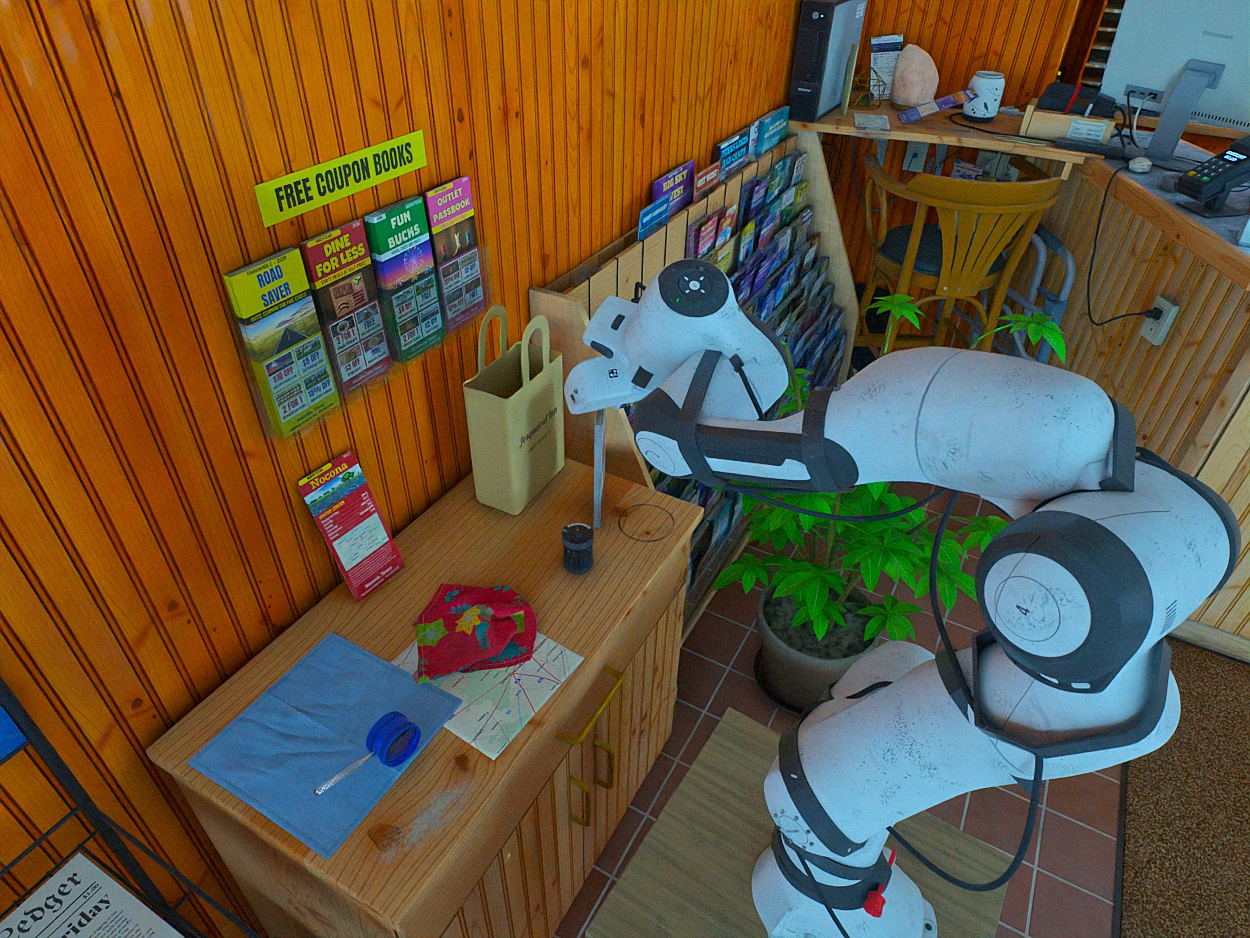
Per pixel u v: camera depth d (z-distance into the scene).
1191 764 1.909
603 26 1.464
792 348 2.375
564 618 1.223
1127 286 2.224
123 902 0.898
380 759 0.989
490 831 1.059
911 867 1.018
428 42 1.100
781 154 2.417
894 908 0.894
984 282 2.386
